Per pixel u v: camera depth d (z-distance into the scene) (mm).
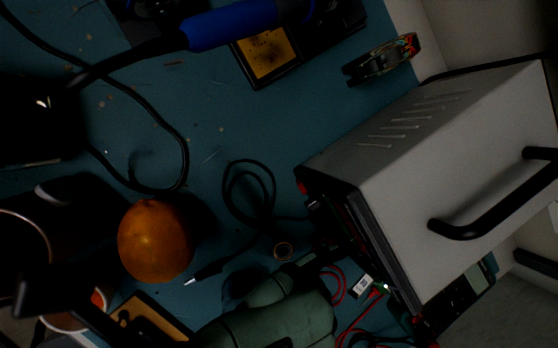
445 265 222
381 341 409
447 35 329
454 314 377
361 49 322
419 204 203
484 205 220
